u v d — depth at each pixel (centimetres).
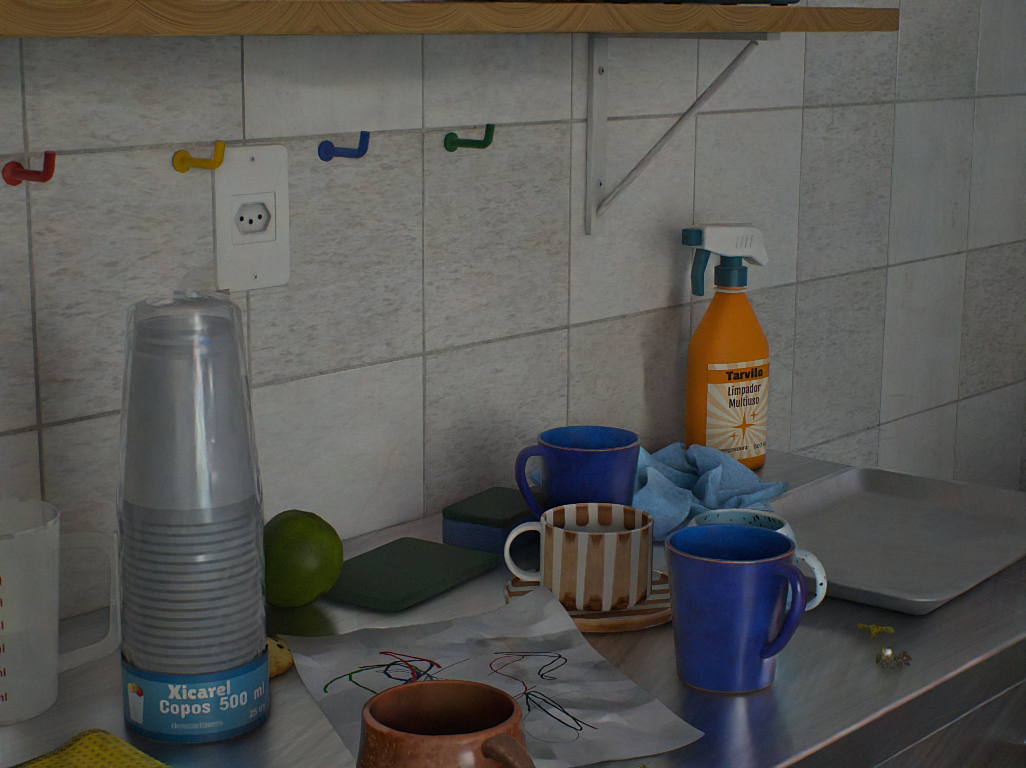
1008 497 164.6
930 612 138.2
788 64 197.9
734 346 176.5
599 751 111.3
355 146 151.8
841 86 206.6
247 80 142.2
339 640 131.1
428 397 162.9
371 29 117.6
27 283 129.9
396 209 156.4
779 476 178.7
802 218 204.4
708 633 120.2
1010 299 246.0
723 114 190.3
